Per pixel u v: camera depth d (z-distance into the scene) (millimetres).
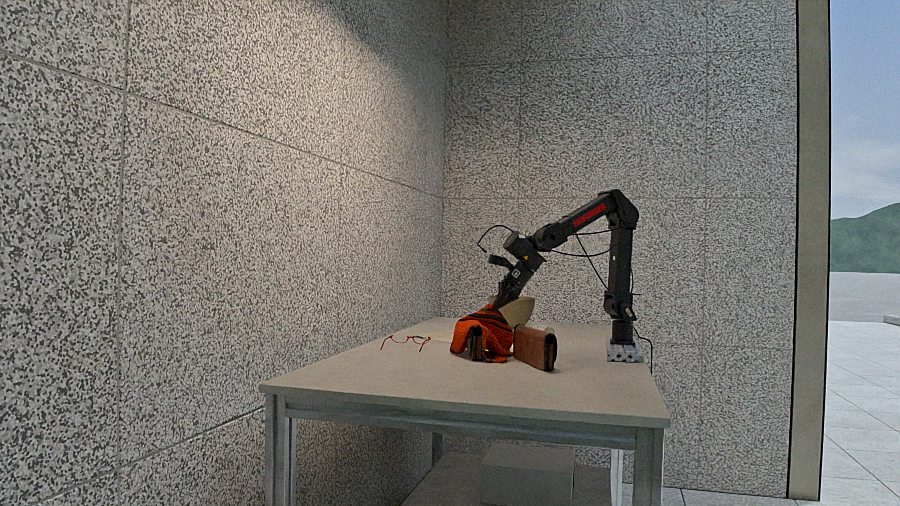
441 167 3028
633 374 1392
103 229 1008
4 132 827
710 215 2714
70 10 926
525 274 1592
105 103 1004
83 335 971
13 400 847
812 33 2594
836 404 4347
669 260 2763
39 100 880
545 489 1966
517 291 1536
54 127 908
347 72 1939
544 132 2927
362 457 2122
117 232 1039
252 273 1448
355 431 2060
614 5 2836
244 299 1418
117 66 1026
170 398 1176
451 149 3057
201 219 1260
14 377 849
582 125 2876
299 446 1683
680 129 2752
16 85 842
